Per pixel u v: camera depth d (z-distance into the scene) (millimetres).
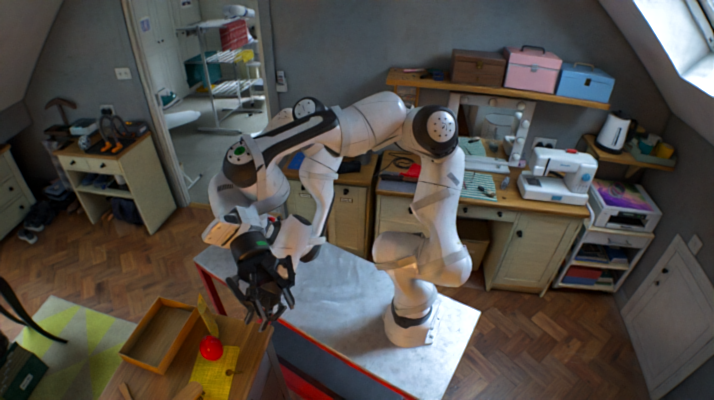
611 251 2061
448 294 2259
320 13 1837
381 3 1751
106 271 2360
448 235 811
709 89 1061
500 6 1643
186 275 2366
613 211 1781
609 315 2061
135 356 962
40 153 2969
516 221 1881
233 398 886
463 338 1043
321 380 1476
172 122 4543
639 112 1794
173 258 2496
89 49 2183
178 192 2909
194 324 1076
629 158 1723
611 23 1550
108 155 2218
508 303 2187
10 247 2502
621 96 1768
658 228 1812
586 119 1903
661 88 1619
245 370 957
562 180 1877
